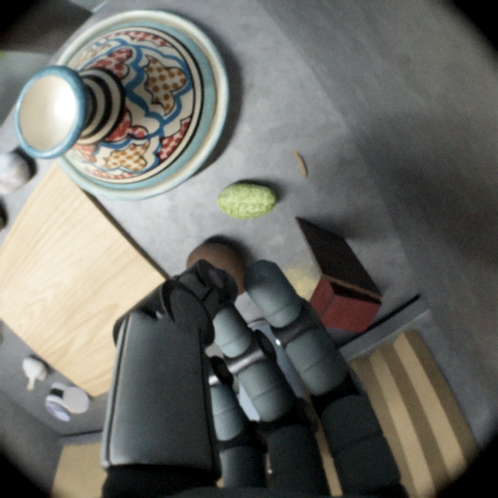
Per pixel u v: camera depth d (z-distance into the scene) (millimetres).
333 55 183
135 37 184
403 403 279
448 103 97
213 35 241
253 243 350
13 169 255
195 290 79
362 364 377
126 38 182
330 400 74
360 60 151
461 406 229
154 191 275
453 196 146
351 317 342
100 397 510
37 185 293
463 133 99
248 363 90
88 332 400
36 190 295
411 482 191
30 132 129
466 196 129
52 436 618
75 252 336
